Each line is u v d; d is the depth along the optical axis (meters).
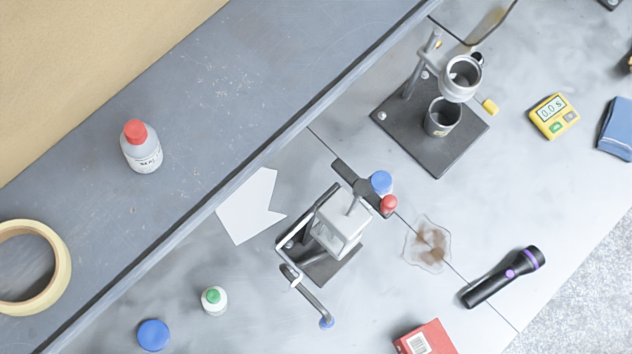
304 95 0.871
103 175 0.823
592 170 1.315
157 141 0.780
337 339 1.193
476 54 1.281
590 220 1.288
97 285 0.789
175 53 0.871
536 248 1.224
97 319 1.169
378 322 1.206
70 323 0.776
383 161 1.285
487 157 1.304
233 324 1.185
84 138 0.833
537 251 1.221
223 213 1.233
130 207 0.816
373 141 1.293
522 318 1.229
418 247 1.247
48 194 0.812
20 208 0.805
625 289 2.203
